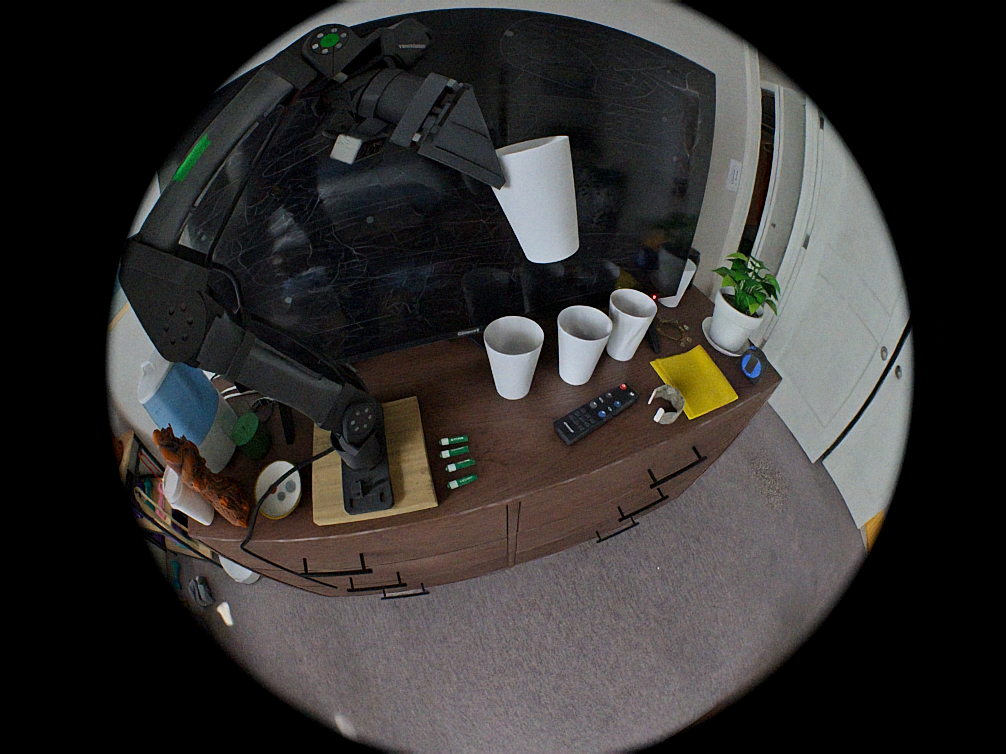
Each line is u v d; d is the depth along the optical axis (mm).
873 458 718
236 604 697
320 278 404
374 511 395
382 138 251
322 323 455
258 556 371
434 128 206
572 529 752
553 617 930
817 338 1112
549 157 233
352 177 323
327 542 394
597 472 468
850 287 778
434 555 572
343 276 417
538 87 302
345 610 884
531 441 502
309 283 401
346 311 458
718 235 827
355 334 493
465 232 437
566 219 285
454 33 209
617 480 554
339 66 132
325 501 398
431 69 248
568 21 211
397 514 413
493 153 230
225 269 213
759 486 1219
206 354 173
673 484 833
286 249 350
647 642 802
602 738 427
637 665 728
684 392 555
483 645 848
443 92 186
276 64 81
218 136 90
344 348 503
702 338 675
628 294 591
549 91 309
